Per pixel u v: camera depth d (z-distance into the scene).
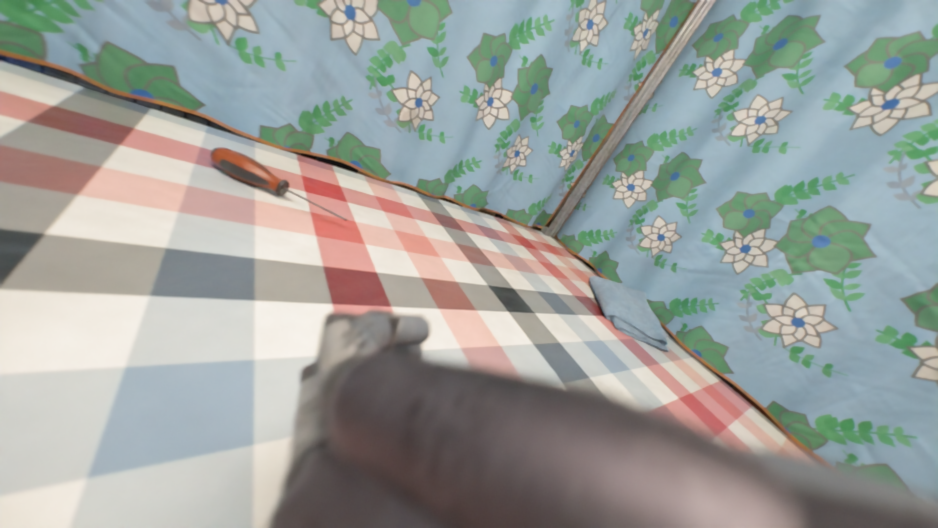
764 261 0.520
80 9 0.318
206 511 0.121
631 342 0.482
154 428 0.134
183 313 0.181
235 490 0.130
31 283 0.157
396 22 0.441
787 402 0.491
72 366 0.138
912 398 0.402
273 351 0.188
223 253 0.234
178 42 0.362
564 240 0.820
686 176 0.631
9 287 0.151
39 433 0.117
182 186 0.275
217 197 0.286
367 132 0.509
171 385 0.150
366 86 0.476
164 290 0.187
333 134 0.492
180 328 0.174
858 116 0.474
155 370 0.152
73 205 0.206
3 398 0.120
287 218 0.312
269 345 0.190
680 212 0.642
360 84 0.471
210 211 0.266
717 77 0.617
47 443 0.116
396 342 0.096
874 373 0.422
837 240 0.464
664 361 0.482
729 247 0.575
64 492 0.109
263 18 0.368
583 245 0.786
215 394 0.155
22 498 0.104
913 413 0.403
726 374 0.552
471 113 0.552
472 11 0.470
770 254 0.516
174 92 0.385
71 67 0.341
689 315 0.600
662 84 0.688
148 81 0.365
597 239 0.771
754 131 0.566
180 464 0.129
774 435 0.449
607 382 0.347
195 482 0.126
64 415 0.124
